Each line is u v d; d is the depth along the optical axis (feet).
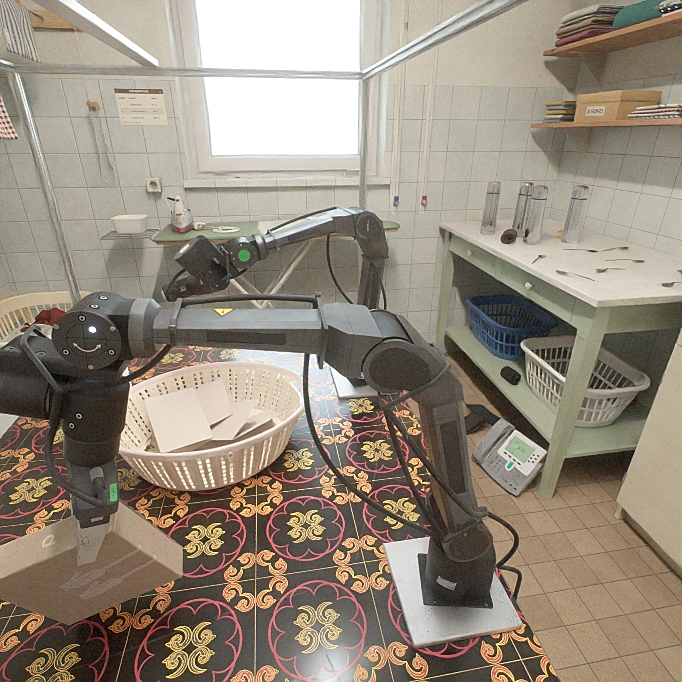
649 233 6.185
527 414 6.024
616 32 5.523
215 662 1.751
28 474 2.716
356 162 7.814
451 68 6.975
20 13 5.179
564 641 4.001
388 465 2.794
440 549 1.856
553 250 5.989
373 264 3.167
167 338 1.262
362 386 3.602
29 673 1.715
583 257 5.650
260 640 1.827
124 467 2.774
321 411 3.336
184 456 2.337
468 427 6.760
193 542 2.265
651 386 6.332
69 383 1.319
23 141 6.439
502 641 1.825
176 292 2.900
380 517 2.415
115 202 6.996
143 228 6.575
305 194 7.434
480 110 7.323
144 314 1.233
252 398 3.325
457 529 1.691
